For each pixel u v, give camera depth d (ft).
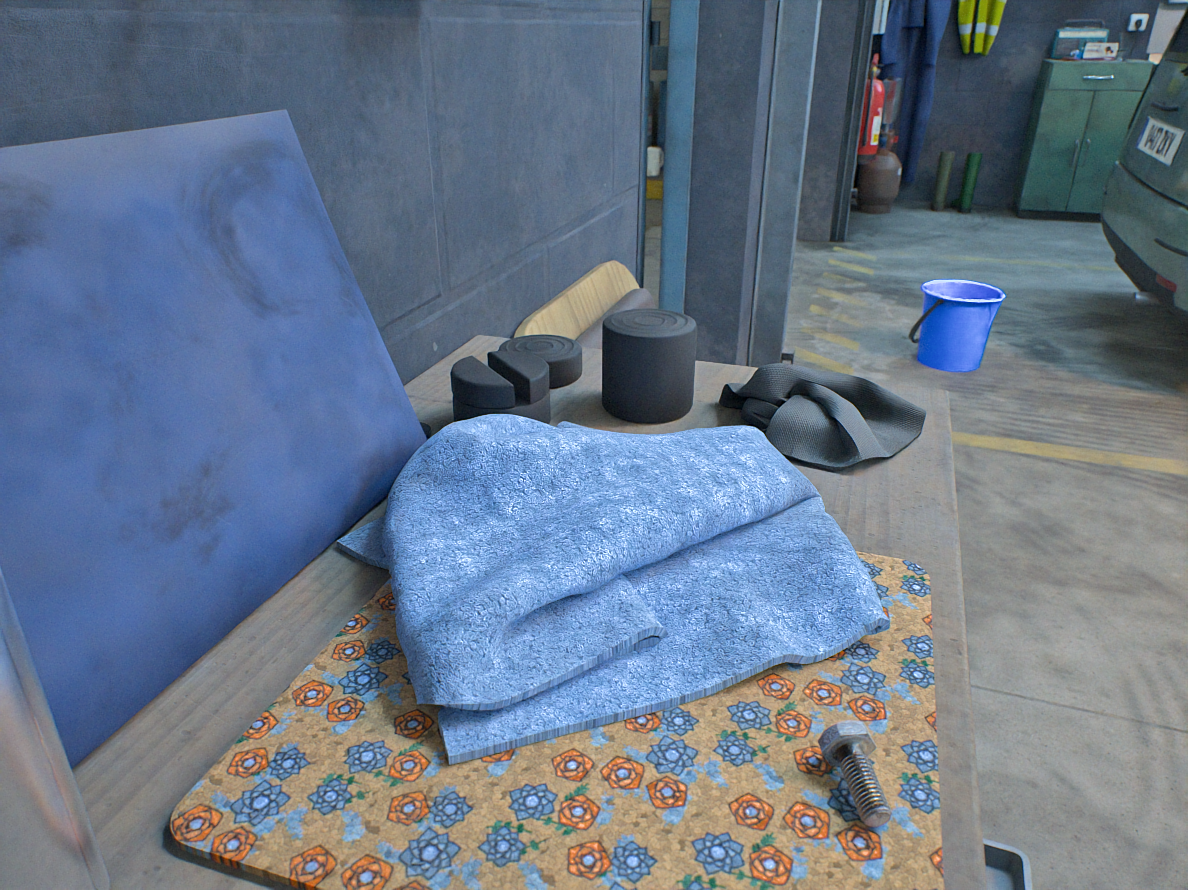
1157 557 6.471
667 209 6.707
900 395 1.973
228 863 0.863
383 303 1.920
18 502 0.921
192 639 1.092
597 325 2.894
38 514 0.937
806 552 1.263
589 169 3.074
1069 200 17.314
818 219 15.841
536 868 0.849
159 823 0.913
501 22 2.269
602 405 1.916
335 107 1.664
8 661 0.687
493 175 2.352
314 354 1.362
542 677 1.039
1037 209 17.561
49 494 0.951
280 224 1.350
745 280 6.954
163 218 1.156
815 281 13.436
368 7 1.721
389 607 1.227
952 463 1.670
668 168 6.574
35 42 1.084
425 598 1.119
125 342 1.070
